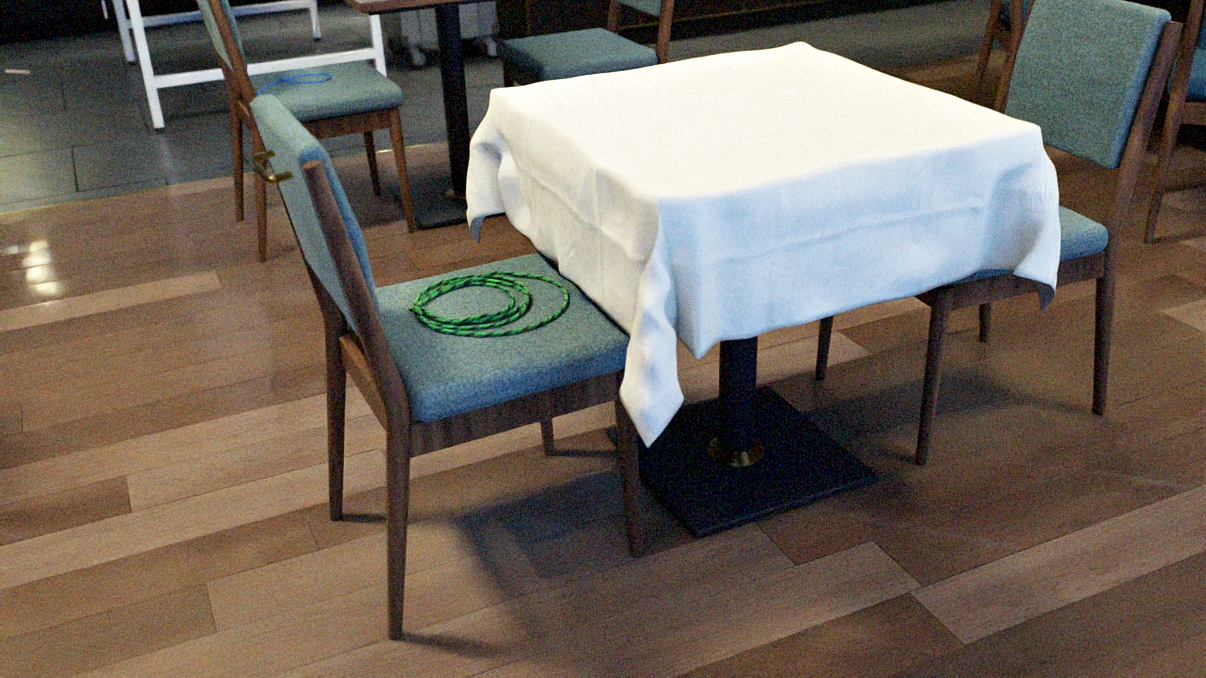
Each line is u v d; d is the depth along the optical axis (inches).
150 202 156.73
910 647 75.08
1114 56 88.60
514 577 82.85
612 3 158.35
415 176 162.46
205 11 130.50
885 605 78.79
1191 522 85.77
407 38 212.52
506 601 80.54
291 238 143.08
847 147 73.98
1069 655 73.91
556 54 146.59
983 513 87.64
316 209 63.84
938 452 95.31
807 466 92.62
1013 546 83.96
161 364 114.24
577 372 74.49
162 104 202.03
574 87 88.87
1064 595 79.03
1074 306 118.53
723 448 93.79
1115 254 91.65
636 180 68.79
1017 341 112.16
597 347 74.95
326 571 84.21
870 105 82.22
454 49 142.77
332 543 87.19
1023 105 97.83
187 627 79.33
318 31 241.78
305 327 120.53
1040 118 96.17
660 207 65.40
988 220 77.54
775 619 77.92
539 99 86.72
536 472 94.79
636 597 80.42
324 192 62.94
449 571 83.72
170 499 93.18
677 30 231.82
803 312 72.48
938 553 83.55
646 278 66.06
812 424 98.27
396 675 74.43
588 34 156.19
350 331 83.57
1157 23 85.54
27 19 249.53
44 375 113.04
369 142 152.08
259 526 89.49
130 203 156.66
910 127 77.28
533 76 144.04
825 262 71.73
